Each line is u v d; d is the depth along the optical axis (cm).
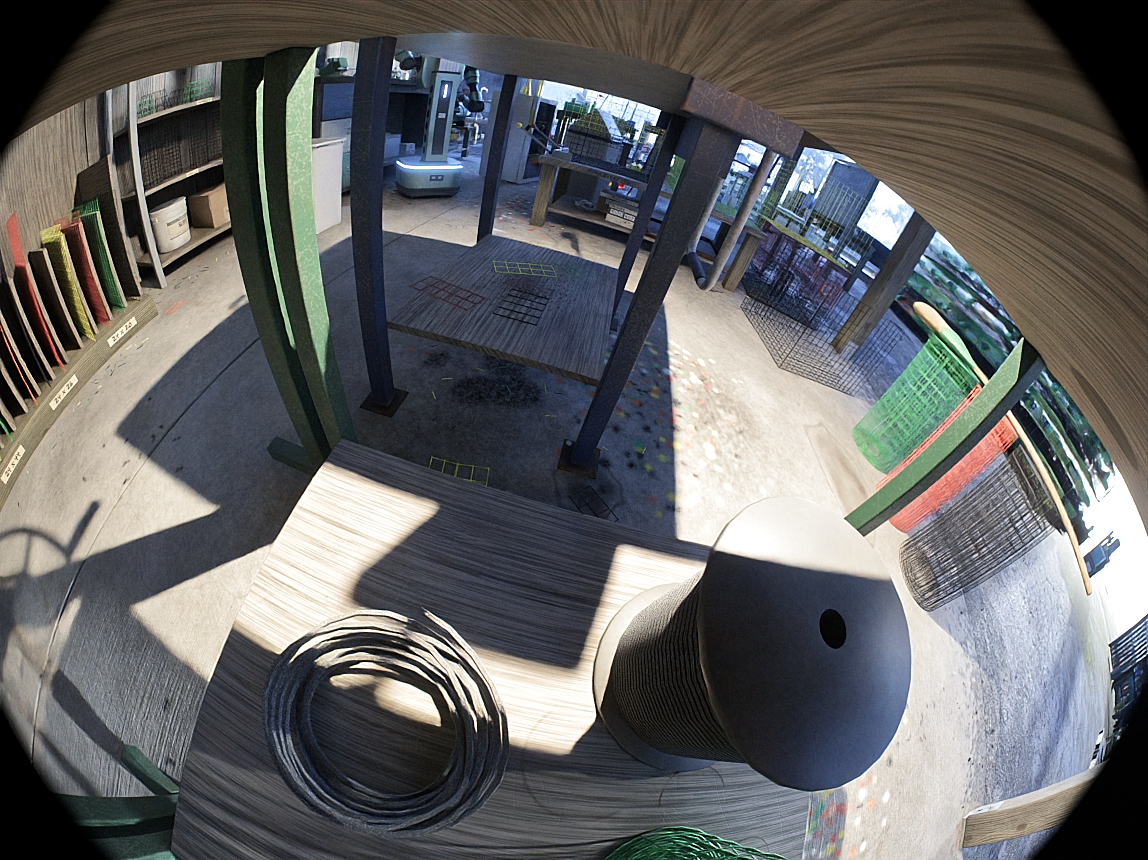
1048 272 6.1
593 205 220.8
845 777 14.1
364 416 83.7
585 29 13.7
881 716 17.6
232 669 26.5
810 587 25.6
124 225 69.2
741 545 27.1
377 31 15.0
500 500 54.0
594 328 89.5
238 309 98.0
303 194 27.3
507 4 10.6
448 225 180.3
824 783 14.0
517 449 89.1
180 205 89.0
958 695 57.3
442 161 196.4
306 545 40.8
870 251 364.4
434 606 41.2
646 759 32.5
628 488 89.3
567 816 26.9
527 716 34.9
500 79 576.4
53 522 27.5
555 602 45.6
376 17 11.5
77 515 34.2
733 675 19.7
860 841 30.1
